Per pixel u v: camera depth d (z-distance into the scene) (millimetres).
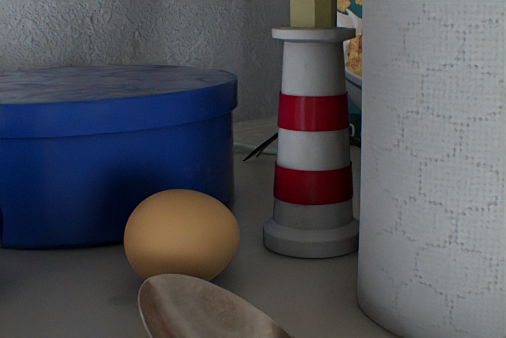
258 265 350
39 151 358
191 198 310
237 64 814
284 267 347
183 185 394
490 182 241
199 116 392
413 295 265
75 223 368
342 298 310
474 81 237
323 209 358
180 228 299
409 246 263
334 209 360
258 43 829
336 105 353
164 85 406
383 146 269
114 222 374
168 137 382
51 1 656
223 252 312
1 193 364
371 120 276
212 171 414
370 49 273
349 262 352
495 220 244
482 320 252
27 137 353
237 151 603
